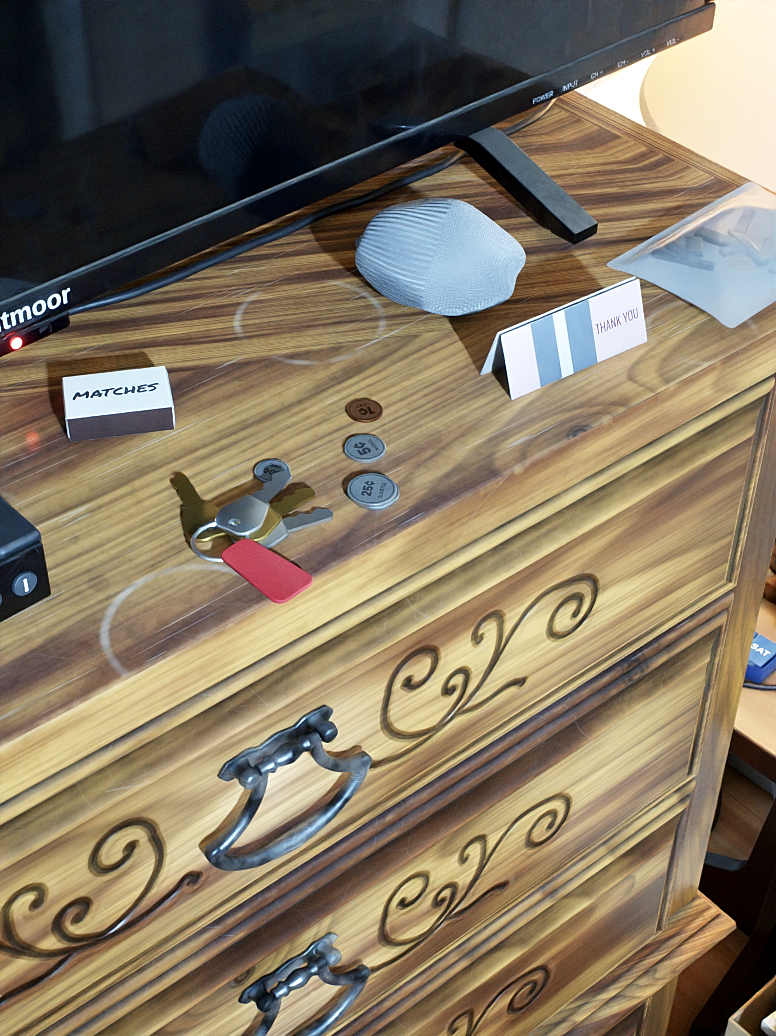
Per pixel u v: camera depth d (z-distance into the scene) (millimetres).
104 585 744
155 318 909
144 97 815
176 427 834
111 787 754
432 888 1009
